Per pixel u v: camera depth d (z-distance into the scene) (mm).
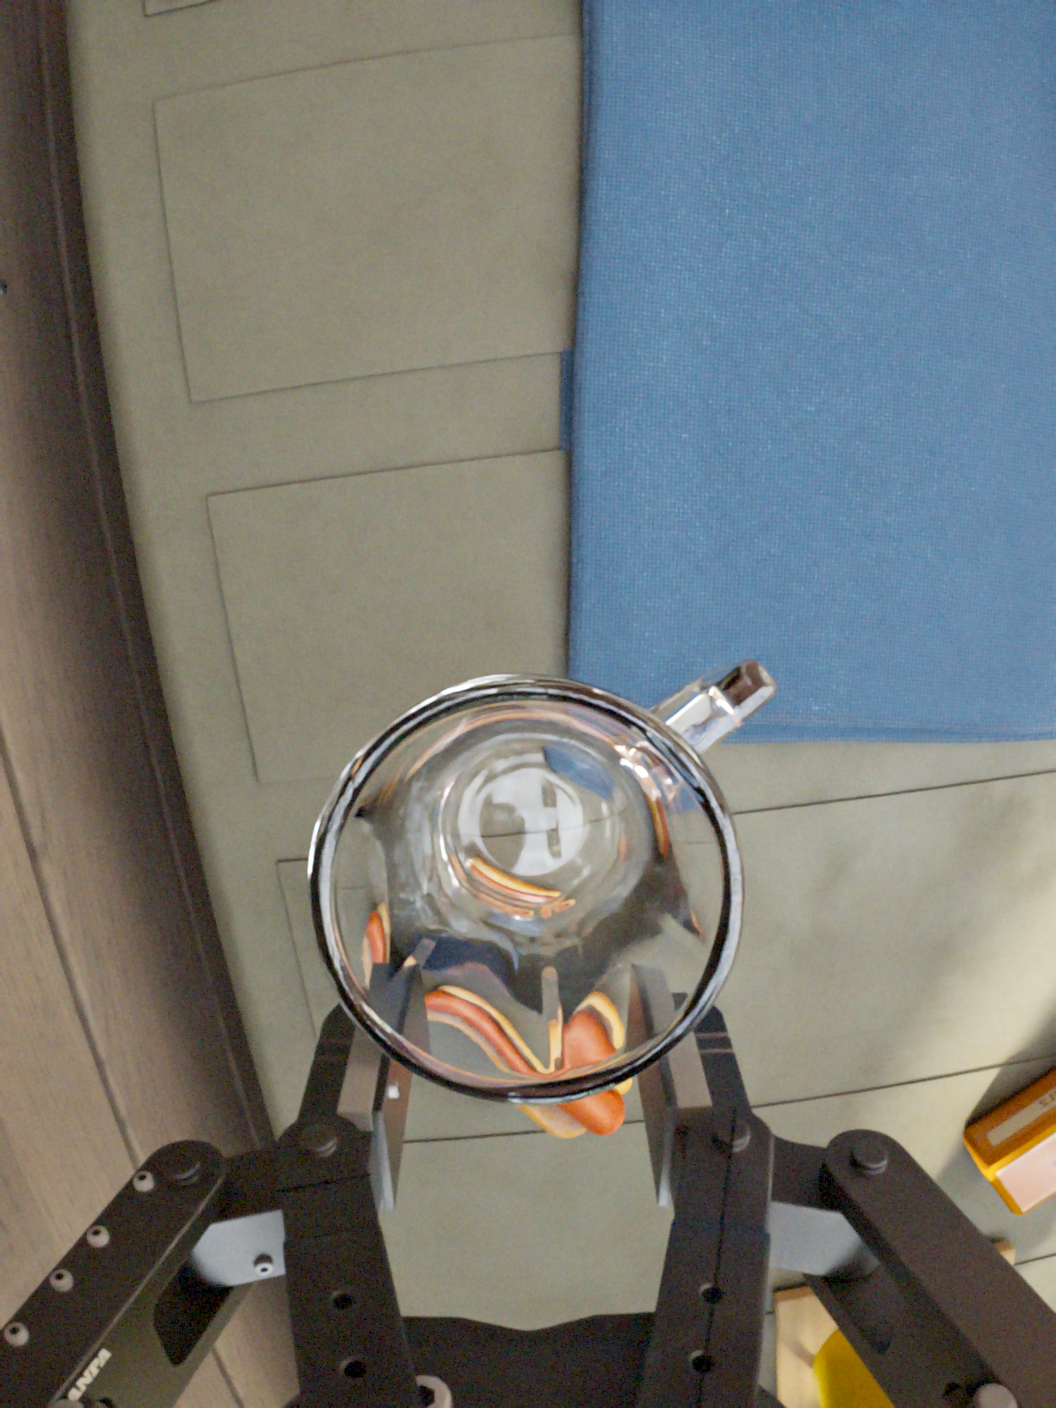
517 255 303
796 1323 415
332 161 294
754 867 360
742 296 303
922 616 331
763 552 325
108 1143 359
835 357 308
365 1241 101
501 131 292
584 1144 395
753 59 282
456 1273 416
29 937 329
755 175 292
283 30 283
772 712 337
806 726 343
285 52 285
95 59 284
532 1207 404
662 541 323
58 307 396
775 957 371
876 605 330
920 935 369
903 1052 385
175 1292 116
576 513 319
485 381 315
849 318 304
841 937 369
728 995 375
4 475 345
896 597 329
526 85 288
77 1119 339
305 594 333
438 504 325
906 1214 107
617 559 323
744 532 323
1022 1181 368
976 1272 97
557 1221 407
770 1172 116
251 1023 382
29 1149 302
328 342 310
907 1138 396
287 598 333
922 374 309
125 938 408
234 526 326
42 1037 326
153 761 468
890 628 332
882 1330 109
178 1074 440
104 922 390
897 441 315
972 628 332
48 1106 320
